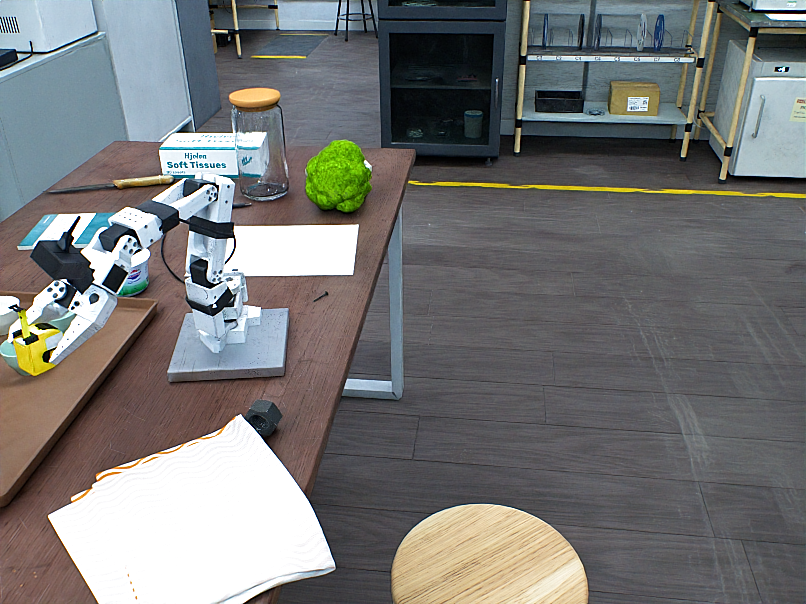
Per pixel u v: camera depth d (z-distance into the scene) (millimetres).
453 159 3983
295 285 1302
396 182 1709
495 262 2965
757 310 2627
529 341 2479
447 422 2129
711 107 4120
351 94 5110
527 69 4141
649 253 3014
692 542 1746
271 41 6630
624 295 2729
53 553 803
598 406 2182
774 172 3594
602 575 1670
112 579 770
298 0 6960
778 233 3156
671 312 2624
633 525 1793
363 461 1996
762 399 2199
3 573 781
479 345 2463
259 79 5495
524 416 2147
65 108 3099
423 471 1961
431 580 1121
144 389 1051
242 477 891
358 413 2169
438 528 1207
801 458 1983
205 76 4564
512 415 2152
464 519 1222
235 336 1108
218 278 1037
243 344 1112
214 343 1088
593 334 2510
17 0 2911
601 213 3357
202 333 1112
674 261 2952
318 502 1871
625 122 3848
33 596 756
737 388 2246
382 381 2252
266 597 751
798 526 1783
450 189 3624
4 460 924
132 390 1049
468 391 2251
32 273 1353
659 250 3035
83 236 1466
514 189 3612
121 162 1848
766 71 3418
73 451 942
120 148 1939
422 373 2333
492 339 2492
